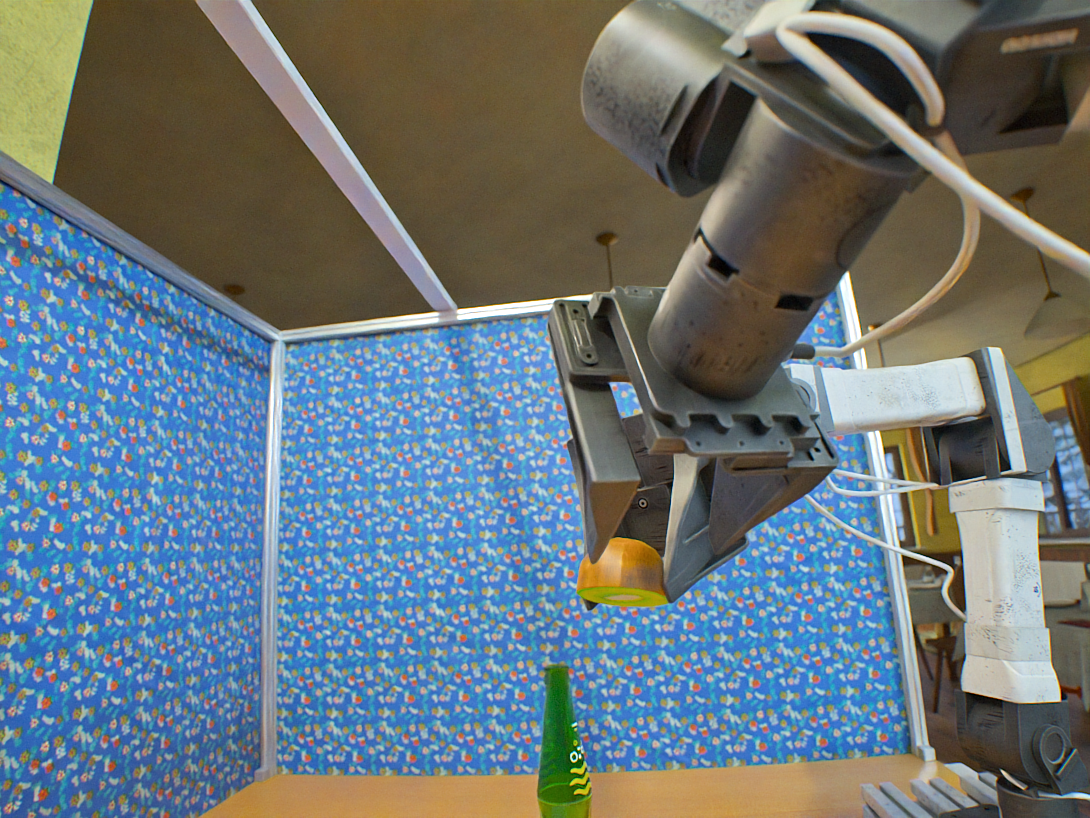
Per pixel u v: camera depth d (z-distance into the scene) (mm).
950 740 3016
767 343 215
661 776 869
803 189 172
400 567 1013
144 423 779
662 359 242
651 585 315
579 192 2479
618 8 1600
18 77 661
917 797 656
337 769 952
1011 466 493
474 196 2457
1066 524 5396
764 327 209
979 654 499
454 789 871
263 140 2016
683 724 905
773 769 855
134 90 1729
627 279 3345
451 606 989
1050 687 464
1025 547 501
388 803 829
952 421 553
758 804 745
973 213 198
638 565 318
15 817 532
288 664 1000
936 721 3339
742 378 229
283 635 1012
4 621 554
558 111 1994
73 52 744
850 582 920
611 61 211
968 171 2441
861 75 188
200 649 842
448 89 1860
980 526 518
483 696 950
